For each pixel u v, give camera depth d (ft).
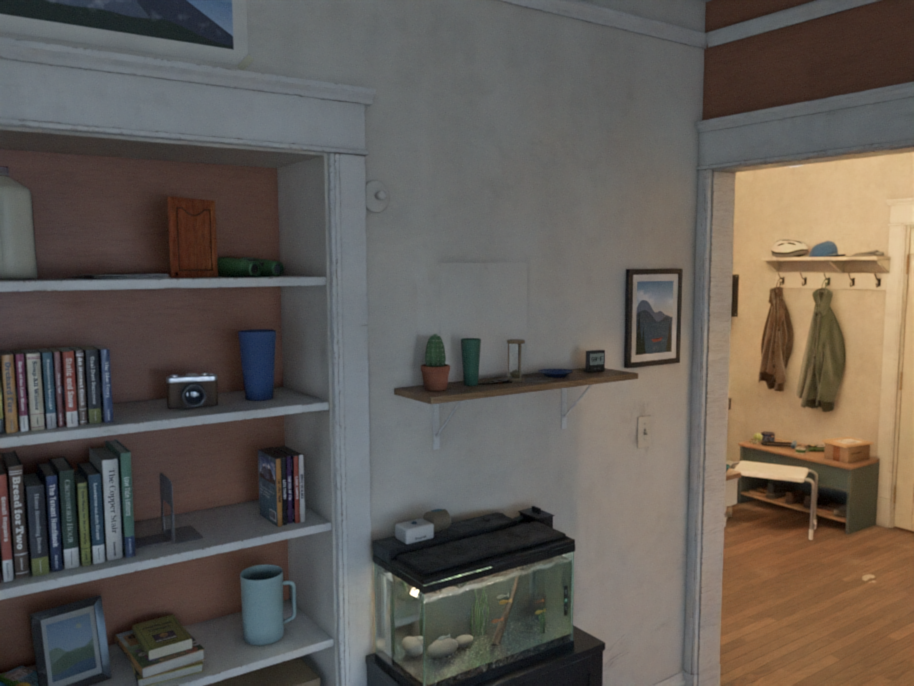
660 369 9.512
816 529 17.590
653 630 9.857
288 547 8.093
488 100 7.739
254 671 7.474
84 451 6.924
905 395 17.259
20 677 6.507
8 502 6.009
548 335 8.446
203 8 6.128
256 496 7.866
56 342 6.723
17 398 5.873
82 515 6.095
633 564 9.538
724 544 16.676
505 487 8.288
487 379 7.917
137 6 5.858
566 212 8.441
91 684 6.477
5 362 5.724
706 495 9.913
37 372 5.835
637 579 9.603
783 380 19.269
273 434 7.912
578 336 8.697
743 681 11.217
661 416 9.596
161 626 6.998
